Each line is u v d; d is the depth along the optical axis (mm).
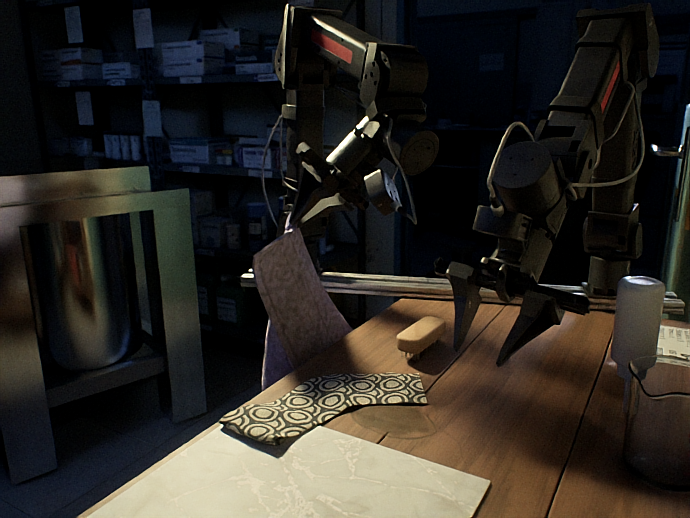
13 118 2819
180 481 519
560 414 628
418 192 4969
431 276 2195
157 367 1985
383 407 644
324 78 936
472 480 516
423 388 687
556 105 688
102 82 2588
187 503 490
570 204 1708
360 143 761
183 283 1942
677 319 1052
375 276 1064
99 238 1825
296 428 593
